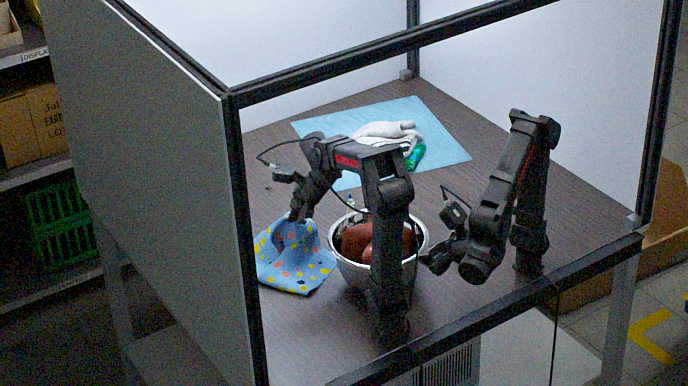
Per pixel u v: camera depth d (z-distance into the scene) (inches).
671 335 129.52
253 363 77.64
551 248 97.00
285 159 111.78
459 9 114.90
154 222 86.99
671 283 137.94
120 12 77.03
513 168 82.02
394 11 121.11
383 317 85.46
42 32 122.60
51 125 127.01
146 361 115.88
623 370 124.74
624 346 108.59
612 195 103.27
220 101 65.23
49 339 133.25
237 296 74.70
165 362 115.64
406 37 71.63
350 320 89.61
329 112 119.93
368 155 78.47
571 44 101.03
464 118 117.64
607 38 96.47
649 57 92.69
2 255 140.78
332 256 96.94
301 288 92.52
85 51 87.77
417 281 93.70
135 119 81.80
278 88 67.68
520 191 88.97
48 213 136.53
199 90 67.34
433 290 92.56
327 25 116.54
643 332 130.19
